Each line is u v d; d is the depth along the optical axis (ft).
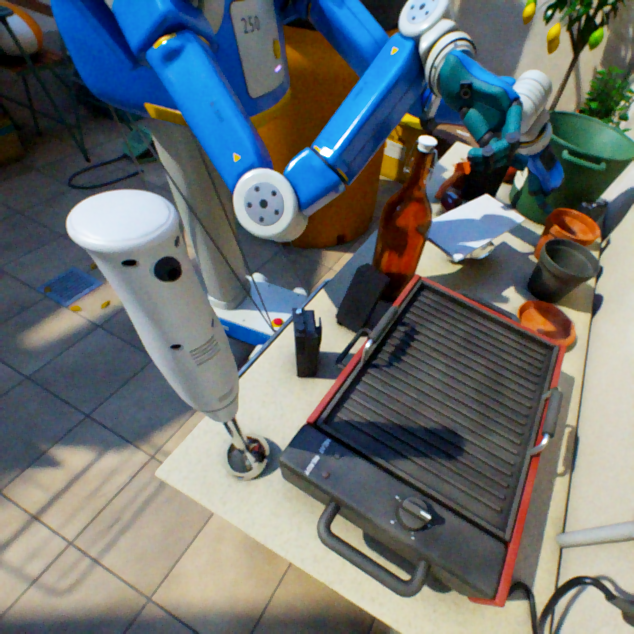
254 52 2.042
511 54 7.036
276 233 1.609
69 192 6.567
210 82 1.455
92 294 5.305
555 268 2.208
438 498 1.252
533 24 6.590
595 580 0.813
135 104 2.139
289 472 1.266
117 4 1.394
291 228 1.637
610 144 2.948
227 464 1.443
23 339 4.707
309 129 4.917
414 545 1.153
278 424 1.654
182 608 3.355
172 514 3.794
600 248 3.137
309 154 1.534
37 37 5.981
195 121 1.502
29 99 7.059
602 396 1.892
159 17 1.357
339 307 1.975
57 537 3.523
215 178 3.012
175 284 0.582
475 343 1.751
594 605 1.256
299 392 1.769
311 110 4.721
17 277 5.274
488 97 1.286
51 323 4.912
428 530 1.183
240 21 1.893
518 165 1.358
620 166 2.589
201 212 3.060
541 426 1.510
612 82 4.833
